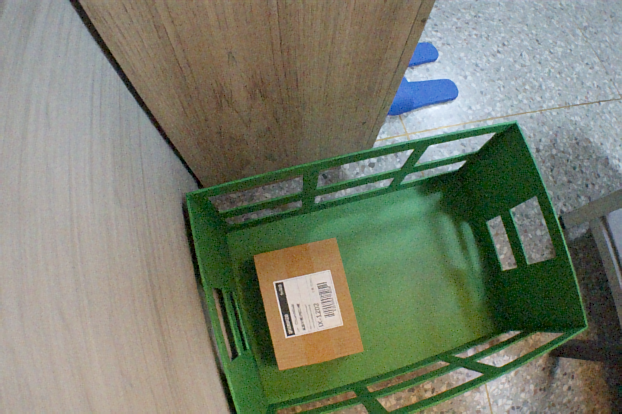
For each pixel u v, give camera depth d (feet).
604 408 2.083
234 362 1.550
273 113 1.607
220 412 1.268
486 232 2.336
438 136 1.687
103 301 0.693
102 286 0.709
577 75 2.976
